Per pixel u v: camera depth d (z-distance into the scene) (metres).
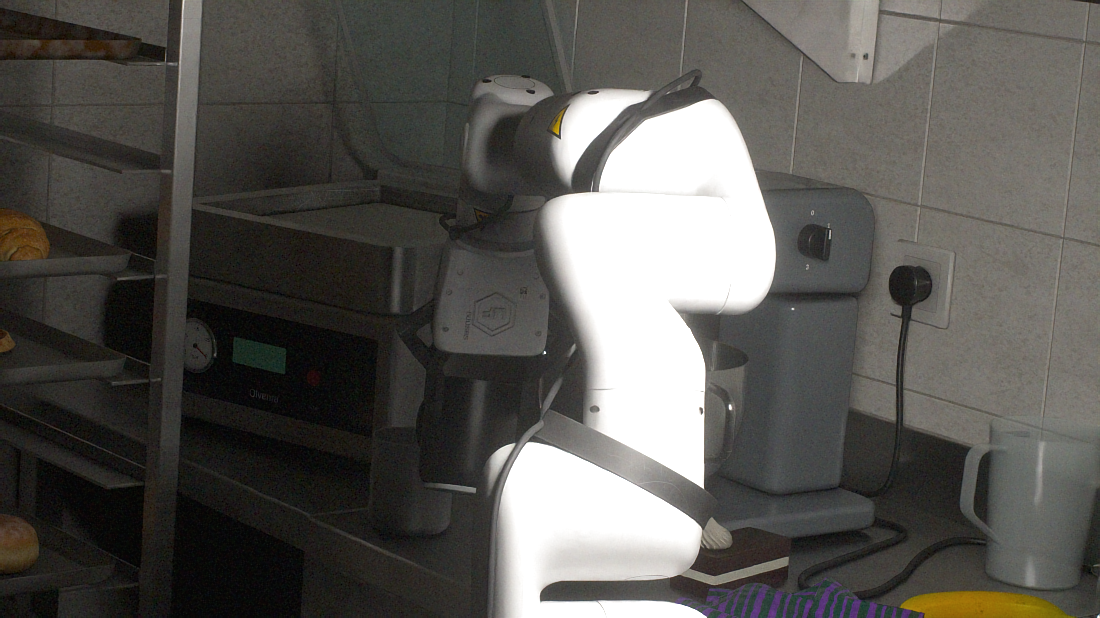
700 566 2.540
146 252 3.328
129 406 3.125
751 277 1.926
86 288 3.284
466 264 2.362
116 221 3.293
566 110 1.999
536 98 2.312
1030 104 2.800
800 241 2.722
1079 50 2.746
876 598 2.585
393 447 2.645
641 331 1.850
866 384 3.006
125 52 2.626
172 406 2.697
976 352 2.877
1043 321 2.803
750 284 1.929
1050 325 2.796
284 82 3.406
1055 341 2.792
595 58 3.334
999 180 2.839
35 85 3.189
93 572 2.715
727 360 2.779
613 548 1.834
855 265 2.782
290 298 2.922
